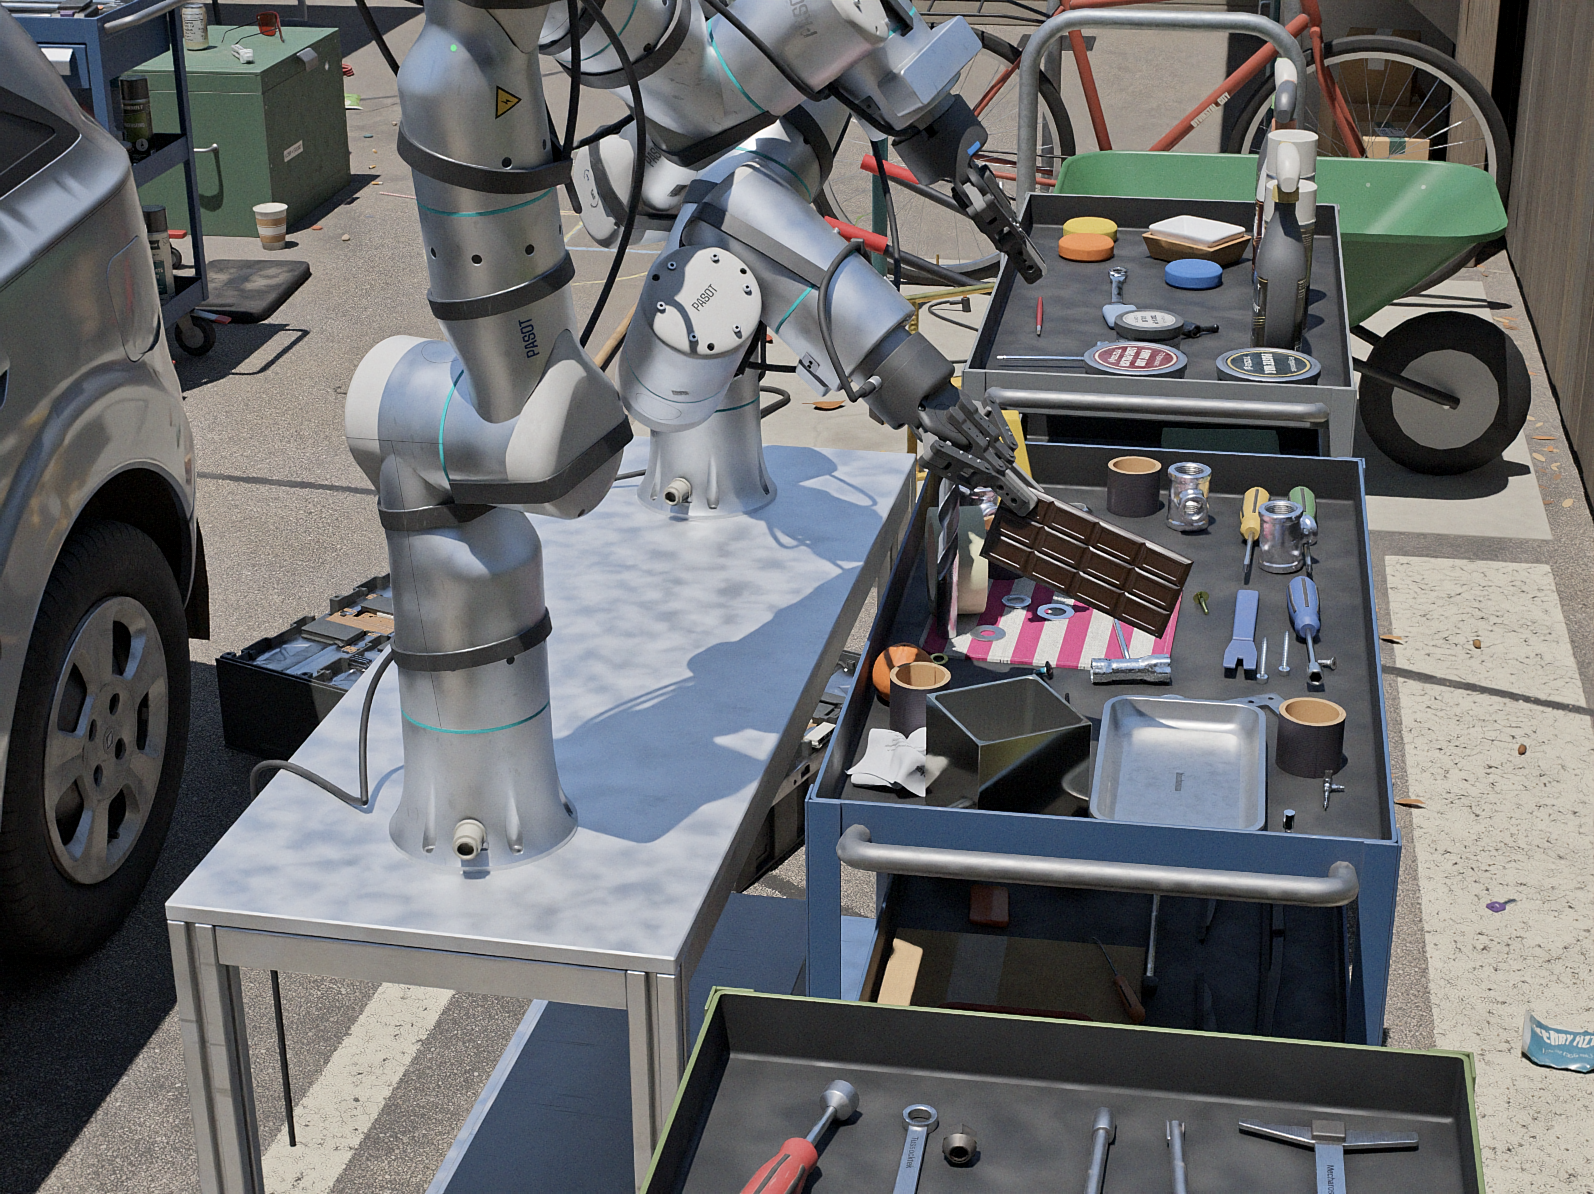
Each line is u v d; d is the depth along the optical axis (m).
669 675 2.388
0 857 3.094
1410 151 6.576
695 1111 1.625
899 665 2.212
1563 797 3.783
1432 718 4.035
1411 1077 1.622
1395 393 4.970
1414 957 3.367
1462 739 3.965
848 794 2.096
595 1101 2.648
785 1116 1.640
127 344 3.278
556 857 2.064
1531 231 6.025
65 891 3.245
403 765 2.219
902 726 2.188
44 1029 3.231
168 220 6.840
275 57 6.797
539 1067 2.707
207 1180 2.105
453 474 1.917
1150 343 3.076
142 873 3.484
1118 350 3.055
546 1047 2.743
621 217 2.589
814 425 5.352
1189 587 2.494
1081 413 2.975
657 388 2.123
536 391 1.869
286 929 1.984
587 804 2.149
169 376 3.447
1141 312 3.179
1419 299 6.179
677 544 2.693
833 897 2.012
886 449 5.210
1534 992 3.283
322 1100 3.082
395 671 2.401
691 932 1.968
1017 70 6.007
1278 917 2.530
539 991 1.959
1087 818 1.950
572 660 2.421
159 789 3.539
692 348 2.031
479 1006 3.276
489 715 2.009
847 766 2.142
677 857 2.063
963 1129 1.585
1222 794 2.067
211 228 6.827
